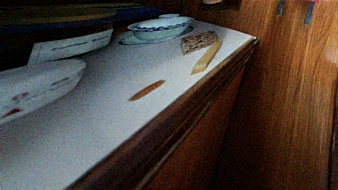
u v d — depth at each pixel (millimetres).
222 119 392
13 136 230
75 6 452
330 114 397
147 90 259
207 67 310
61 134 226
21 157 213
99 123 232
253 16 469
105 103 253
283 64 437
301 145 432
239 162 505
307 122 422
